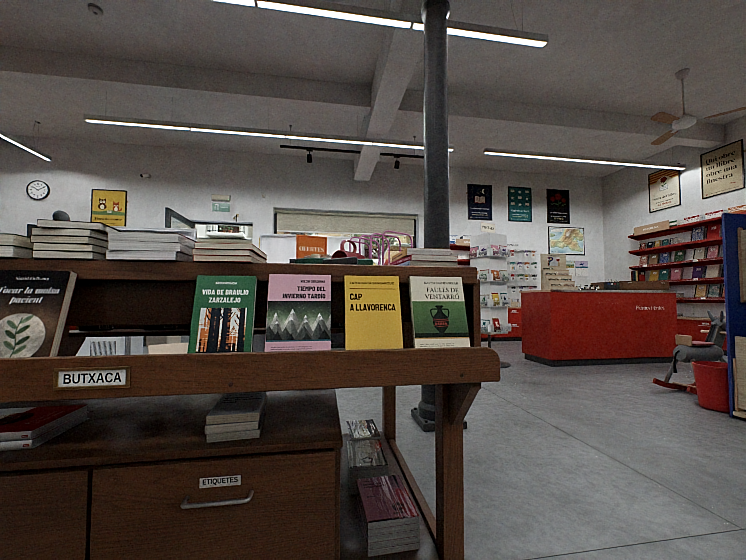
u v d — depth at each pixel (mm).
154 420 943
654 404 2459
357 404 2446
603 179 7093
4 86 4111
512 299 6656
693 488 1362
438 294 791
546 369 3692
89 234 689
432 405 2004
